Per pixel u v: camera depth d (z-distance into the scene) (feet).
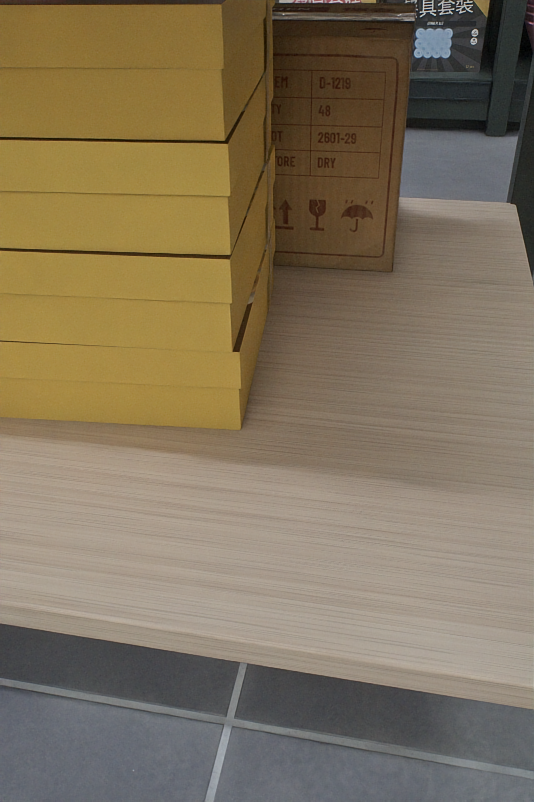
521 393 1.873
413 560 1.425
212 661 2.190
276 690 2.108
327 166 2.284
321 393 1.890
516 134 6.505
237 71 1.453
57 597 1.368
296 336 2.126
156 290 1.549
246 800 1.859
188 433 1.764
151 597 1.363
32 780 1.910
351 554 1.441
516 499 1.558
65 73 1.326
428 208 2.917
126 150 1.387
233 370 1.661
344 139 2.228
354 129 2.207
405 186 5.478
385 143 2.216
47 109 1.368
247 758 1.947
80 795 1.877
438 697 2.081
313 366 1.994
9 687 2.132
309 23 2.246
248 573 1.406
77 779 1.910
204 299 1.547
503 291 2.329
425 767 1.919
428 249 2.599
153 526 1.513
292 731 2.011
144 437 1.754
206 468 1.658
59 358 1.695
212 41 1.259
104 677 2.153
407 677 1.254
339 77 2.130
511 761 1.928
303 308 2.262
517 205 2.935
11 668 2.183
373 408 1.833
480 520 1.510
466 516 1.520
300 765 1.929
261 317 2.081
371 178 2.284
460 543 1.459
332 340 2.104
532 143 2.790
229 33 1.311
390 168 2.257
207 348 1.626
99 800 1.866
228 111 1.382
